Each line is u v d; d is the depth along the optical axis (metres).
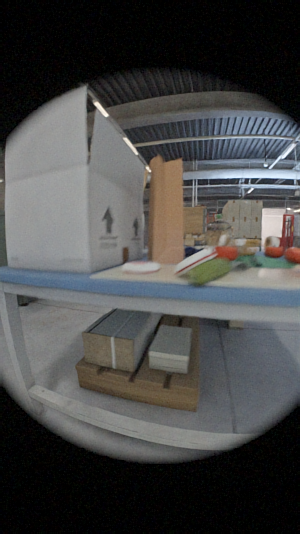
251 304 0.258
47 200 0.395
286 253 0.575
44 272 0.400
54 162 0.375
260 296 0.252
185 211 4.042
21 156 0.392
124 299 0.341
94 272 0.407
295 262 0.555
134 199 0.628
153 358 0.654
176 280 0.314
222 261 0.332
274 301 0.248
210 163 8.857
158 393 0.597
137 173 0.630
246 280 0.315
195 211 3.989
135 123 4.909
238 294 0.260
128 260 0.593
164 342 0.711
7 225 0.440
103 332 0.673
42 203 0.400
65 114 0.337
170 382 0.592
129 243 0.600
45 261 0.419
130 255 0.611
